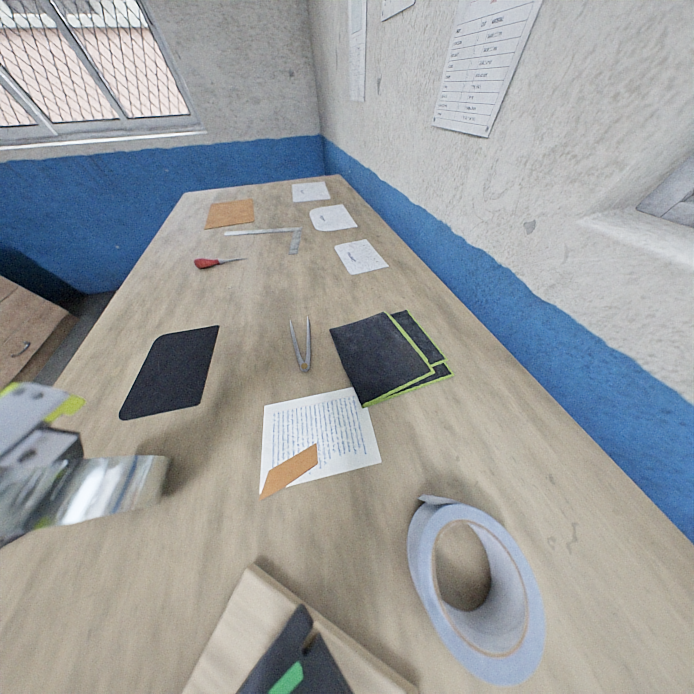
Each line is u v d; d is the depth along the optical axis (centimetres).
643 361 23.0
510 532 20.9
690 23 16.0
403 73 48.0
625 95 19.7
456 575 19.2
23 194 123.4
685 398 20.9
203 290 47.7
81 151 116.5
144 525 22.1
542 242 29.5
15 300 128.2
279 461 25.5
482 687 15.7
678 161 22.0
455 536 20.8
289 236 63.4
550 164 26.4
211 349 36.6
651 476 24.8
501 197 33.5
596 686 15.5
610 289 24.1
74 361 36.1
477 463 24.7
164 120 123.0
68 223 139.5
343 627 17.6
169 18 93.3
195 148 128.2
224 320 41.3
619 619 17.4
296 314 41.7
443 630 14.7
